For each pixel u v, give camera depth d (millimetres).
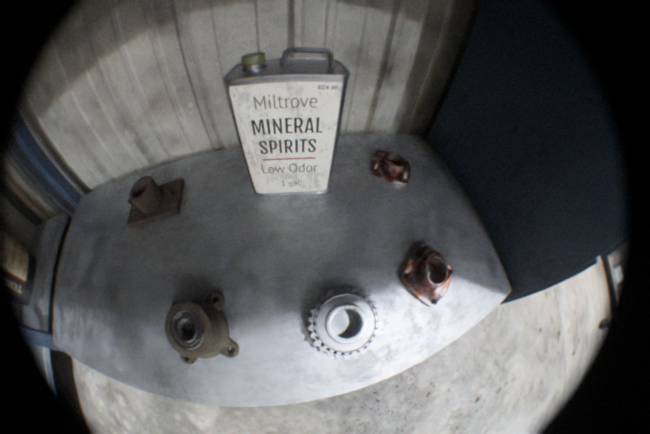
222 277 285
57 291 154
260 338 237
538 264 200
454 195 414
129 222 304
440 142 489
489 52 205
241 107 214
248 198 375
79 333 134
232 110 220
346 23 294
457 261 315
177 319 194
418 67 406
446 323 247
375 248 329
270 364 215
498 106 253
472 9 188
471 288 280
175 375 174
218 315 235
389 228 353
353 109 518
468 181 412
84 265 233
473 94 311
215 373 193
